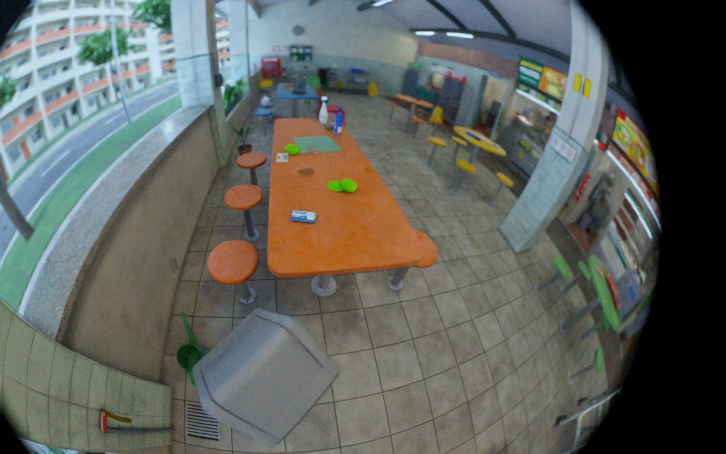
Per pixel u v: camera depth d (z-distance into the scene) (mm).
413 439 735
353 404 950
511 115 3357
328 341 1244
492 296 1401
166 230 1373
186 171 1722
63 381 249
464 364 1038
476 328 1219
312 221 914
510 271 1575
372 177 1216
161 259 1275
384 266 783
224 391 381
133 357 776
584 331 777
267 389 435
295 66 6686
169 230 1418
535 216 1443
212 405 351
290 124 1858
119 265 834
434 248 1226
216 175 2592
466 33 3120
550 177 1177
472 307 1353
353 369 1109
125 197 826
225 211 2095
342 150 1466
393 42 5952
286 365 480
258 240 1835
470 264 1665
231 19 3071
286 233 878
